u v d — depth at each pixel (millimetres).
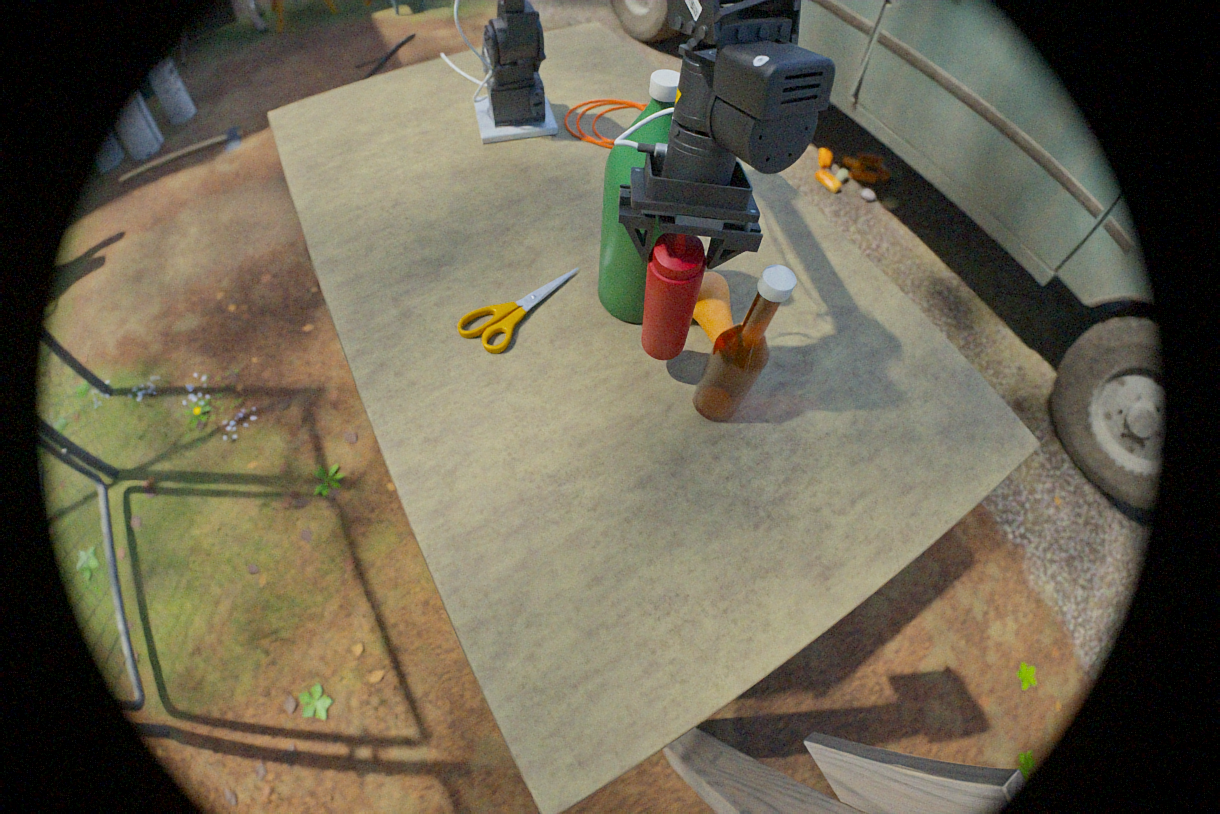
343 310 676
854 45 1830
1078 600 1513
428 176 813
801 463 598
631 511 562
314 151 842
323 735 1271
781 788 615
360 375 629
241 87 2758
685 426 615
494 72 766
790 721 1346
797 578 534
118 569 1425
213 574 1452
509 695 470
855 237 2282
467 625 498
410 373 633
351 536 1540
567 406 621
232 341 1862
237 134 2471
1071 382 1647
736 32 284
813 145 2617
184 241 2114
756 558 543
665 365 656
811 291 729
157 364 1799
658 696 475
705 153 360
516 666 482
